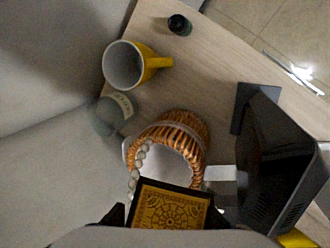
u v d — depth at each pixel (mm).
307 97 258
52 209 242
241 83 292
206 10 901
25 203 228
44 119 362
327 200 216
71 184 292
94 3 278
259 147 148
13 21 195
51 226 224
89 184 313
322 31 748
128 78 320
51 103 353
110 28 369
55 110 382
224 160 376
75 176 309
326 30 743
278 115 162
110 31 377
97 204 291
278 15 781
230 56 282
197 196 121
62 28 257
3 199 220
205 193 121
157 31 311
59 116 400
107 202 305
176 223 108
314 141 101
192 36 292
